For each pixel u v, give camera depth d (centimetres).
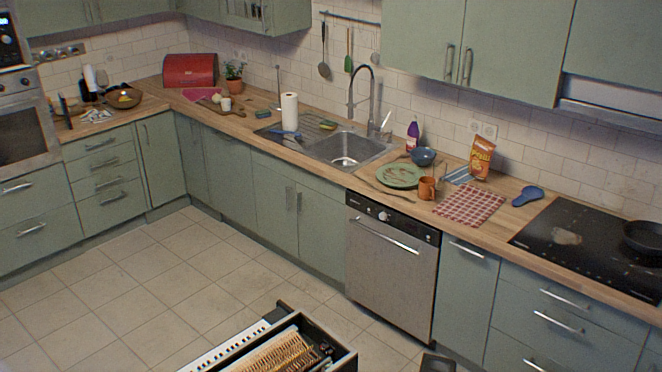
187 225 415.2
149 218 414.8
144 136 382.6
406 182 281.7
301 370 216.3
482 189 273.9
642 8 190.5
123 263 376.2
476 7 231.8
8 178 323.4
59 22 340.4
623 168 248.0
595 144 252.5
